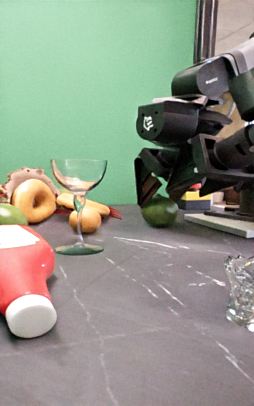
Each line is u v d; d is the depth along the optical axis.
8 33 0.820
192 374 0.193
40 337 0.231
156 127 0.485
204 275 0.362
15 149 0.863
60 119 0.886
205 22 0.928
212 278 0.353
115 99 0.924
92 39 0.882
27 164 0.877
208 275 0.363
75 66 0.879
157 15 0.925
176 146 0.563
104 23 0.885
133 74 0.929
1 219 0.484
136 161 0.613
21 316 0.222
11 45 0.826
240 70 0.537
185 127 0.495
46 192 0.653
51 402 0.170
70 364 0.201
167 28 0.939
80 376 0.190
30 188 0.615
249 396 0.177
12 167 0.867
